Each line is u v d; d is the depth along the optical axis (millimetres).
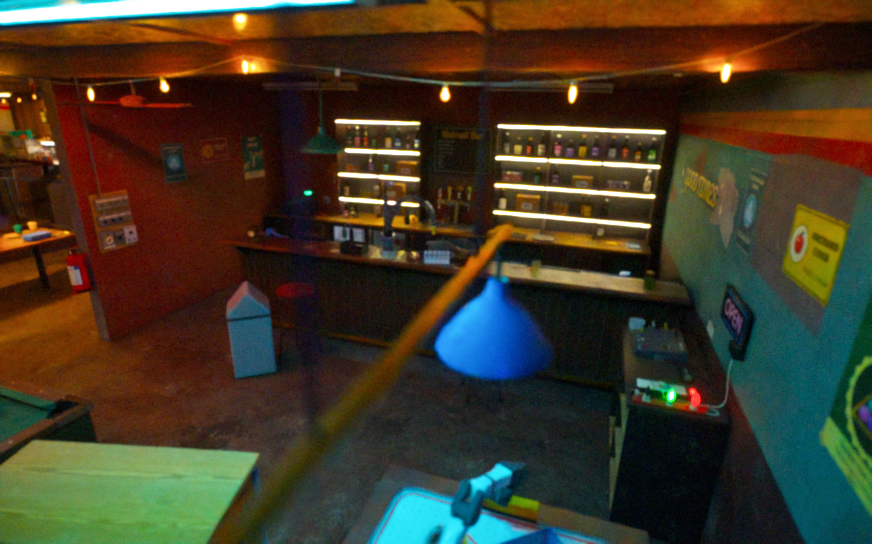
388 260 4260
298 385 4191
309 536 2703
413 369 4502
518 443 3519
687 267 3914
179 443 3423
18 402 2643
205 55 2268
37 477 1830
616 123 5552
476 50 1860
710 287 3121
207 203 5885
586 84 4317
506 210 6062
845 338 1469
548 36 1762
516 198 5937
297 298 4346
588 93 5553
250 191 6606
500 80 4675
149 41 2287
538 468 3272
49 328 5126
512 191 6182
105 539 1577
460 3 1295
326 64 2081
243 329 4138
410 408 3909
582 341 4143
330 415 427
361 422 3716
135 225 4974
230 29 1900
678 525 2662
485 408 3932
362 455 3358
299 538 2688
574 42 1740
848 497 1352
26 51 2641
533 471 3243
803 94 2007
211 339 4975
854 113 1577
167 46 2323
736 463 2254
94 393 3989
